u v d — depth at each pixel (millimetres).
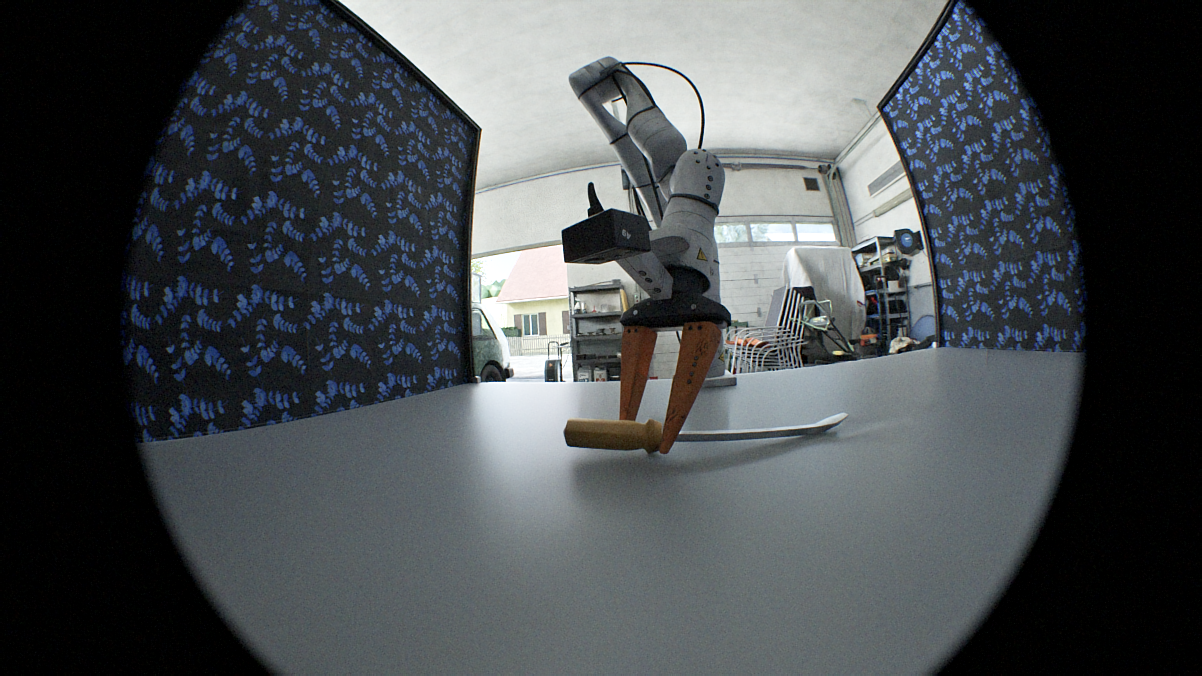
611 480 230
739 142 4098
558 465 266
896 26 824
